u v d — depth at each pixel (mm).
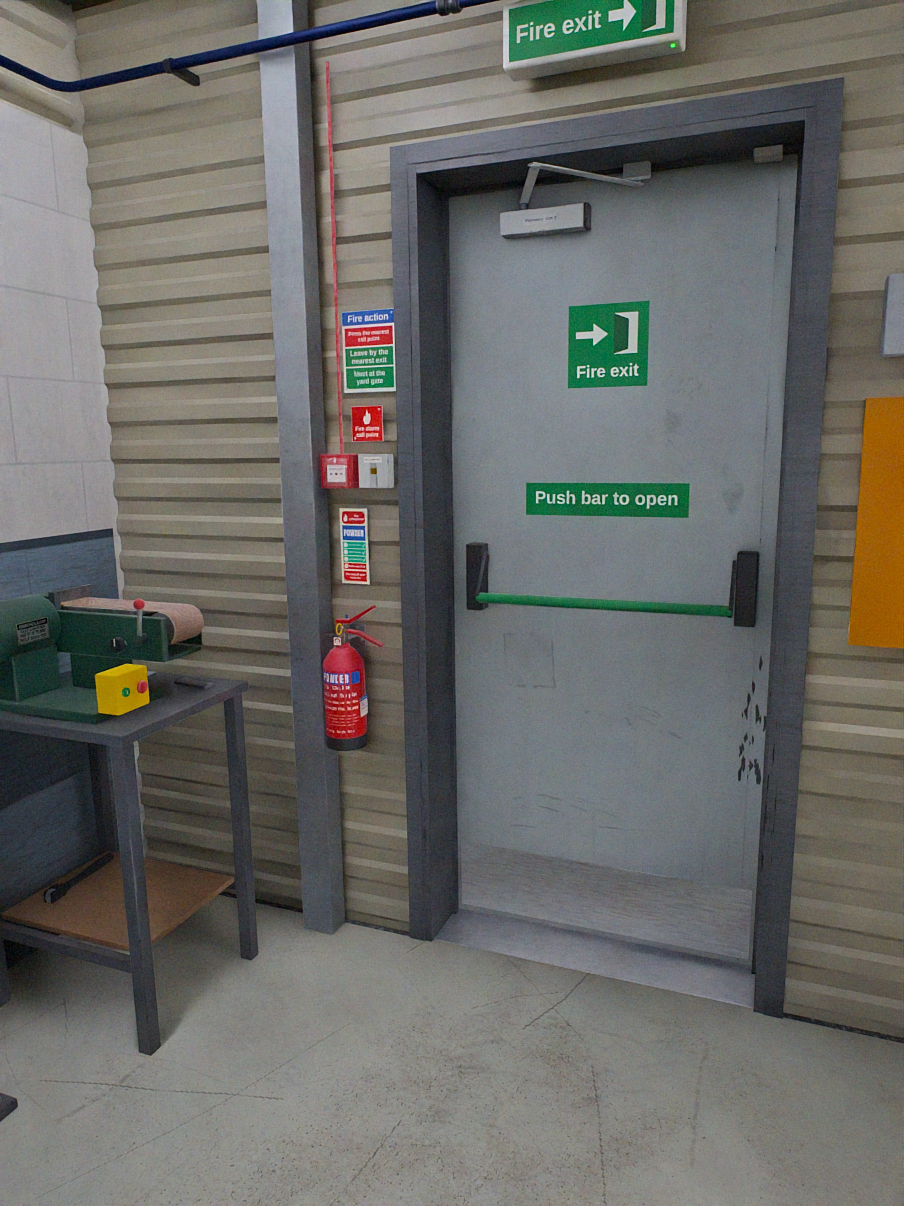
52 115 2327
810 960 2060
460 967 2314
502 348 2230
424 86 2037
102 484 2550
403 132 2066
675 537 2153
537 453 2245
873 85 1708
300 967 2324
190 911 2156
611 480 2186
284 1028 2081
